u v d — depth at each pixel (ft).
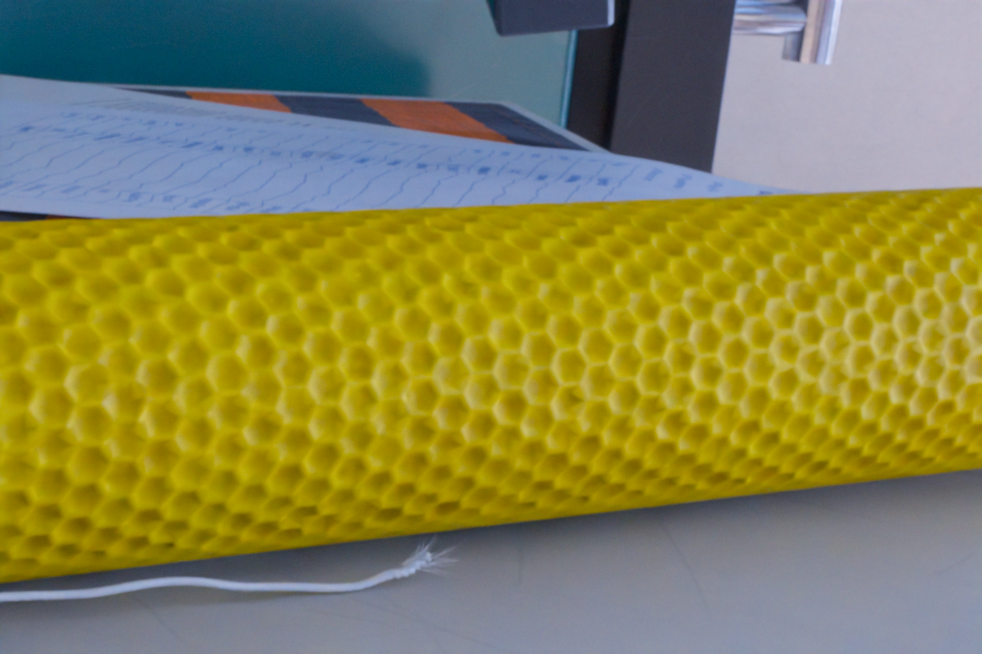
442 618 0.973
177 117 2.506
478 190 2.064
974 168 9.577
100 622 0.943
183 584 0.960
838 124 9.441
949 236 1.140
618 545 1.089
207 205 1.914
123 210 1.870
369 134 2.462
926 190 1.193
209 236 0.964
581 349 1.009
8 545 0.906
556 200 2.042
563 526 1.114
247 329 0.931
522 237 1.029
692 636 0.969
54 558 0.932
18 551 0.916
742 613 1.003
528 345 0.998
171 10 3.072
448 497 1.009
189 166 2.111
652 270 1.042
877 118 9.453
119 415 0.900
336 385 0.948
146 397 0.903
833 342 1.082
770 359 1.061
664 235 1.062
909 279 1.111
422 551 1.014
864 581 1.057
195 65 3.100
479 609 0.987
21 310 0.888
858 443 1.118
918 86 9.430
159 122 2.456
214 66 3.104
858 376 1.090
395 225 1.010
